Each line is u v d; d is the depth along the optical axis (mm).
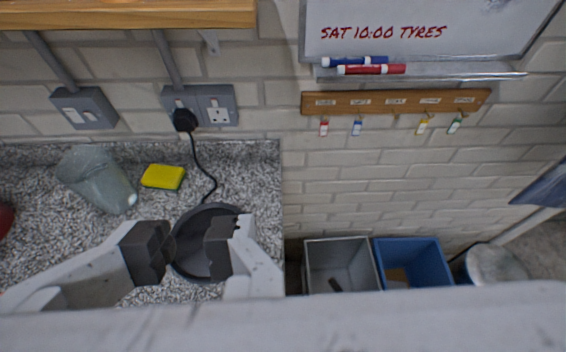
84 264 72
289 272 1407
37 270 522
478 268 1038
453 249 1416
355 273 1296
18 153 646
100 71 513
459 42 480
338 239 1097
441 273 1132
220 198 629
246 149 668
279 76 540
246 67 519
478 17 446
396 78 464
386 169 813
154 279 86
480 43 483
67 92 521
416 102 583
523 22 456
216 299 493
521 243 1519
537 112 647
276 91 565
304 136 680
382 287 1070
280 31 465
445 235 1260
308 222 1094
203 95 519
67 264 71
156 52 488
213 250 82
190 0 268
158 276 87
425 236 1261
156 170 644
